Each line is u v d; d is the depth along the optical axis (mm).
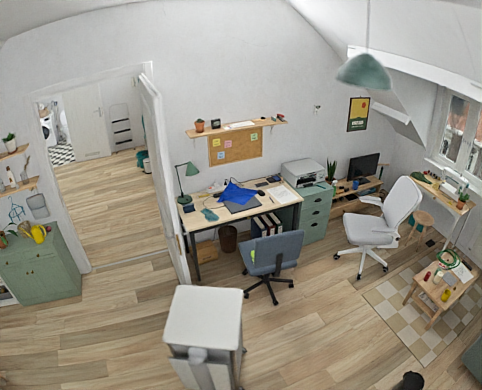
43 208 2318
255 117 2903
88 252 3280
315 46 2713
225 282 2971
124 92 5293
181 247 1985
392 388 1822
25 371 1770
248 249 2694
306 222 3184
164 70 2288
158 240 3512
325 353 2233
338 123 3381
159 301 2736
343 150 3648
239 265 3176
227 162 3036
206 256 3156
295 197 2940
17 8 757
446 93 2906
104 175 4960
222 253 3334
